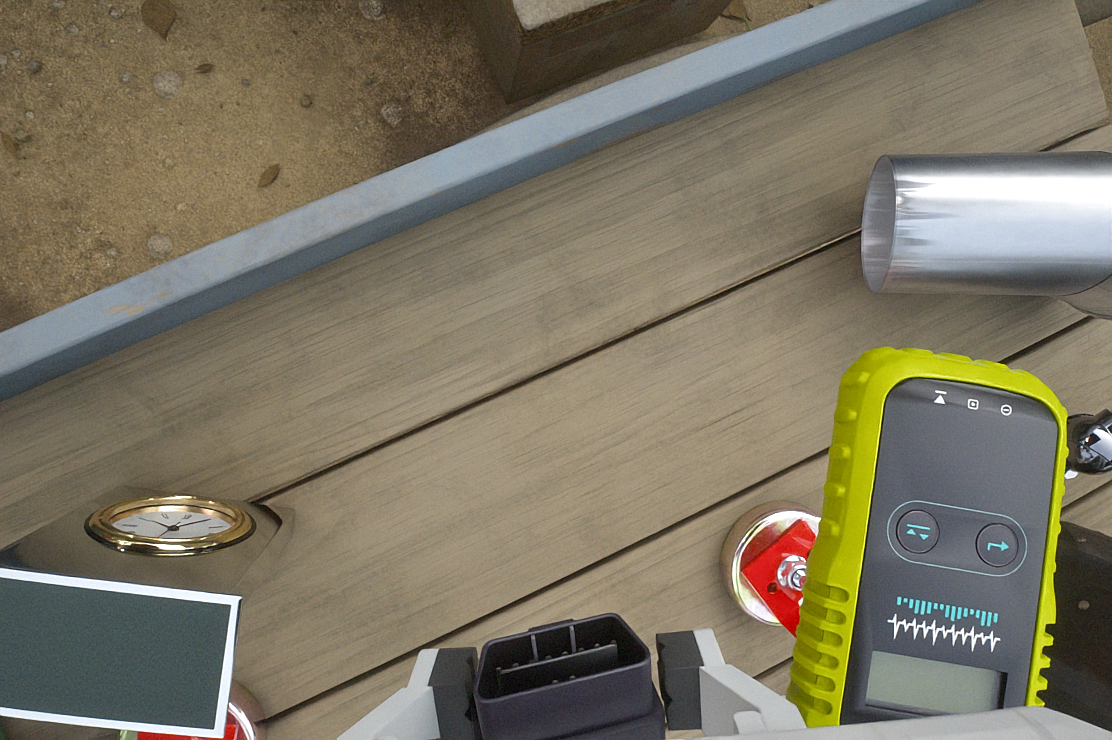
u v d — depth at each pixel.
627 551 0.406
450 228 0.367
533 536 0.391
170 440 0.353
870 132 0.403
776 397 0.409
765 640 0.424
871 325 0.415
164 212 1.035
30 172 0.998
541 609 0.397
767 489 0.414
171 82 1.018
